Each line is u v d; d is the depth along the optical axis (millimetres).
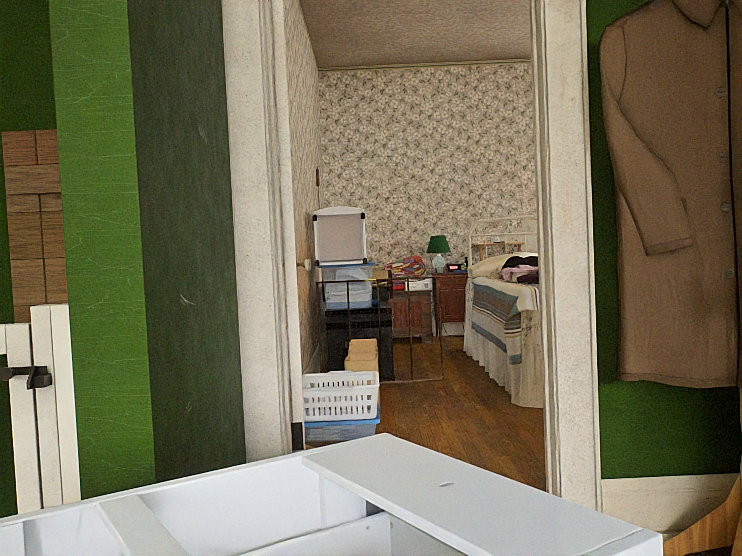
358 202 6779
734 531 1755
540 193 2029
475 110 6753
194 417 1425
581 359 1975
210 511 785
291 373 2129
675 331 1692
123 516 659
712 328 1644
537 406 3660
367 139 6754
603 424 2003
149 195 1195
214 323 1647
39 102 2667
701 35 1618
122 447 1155
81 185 1136
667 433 2006
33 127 2670
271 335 1963
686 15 1634
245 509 808
